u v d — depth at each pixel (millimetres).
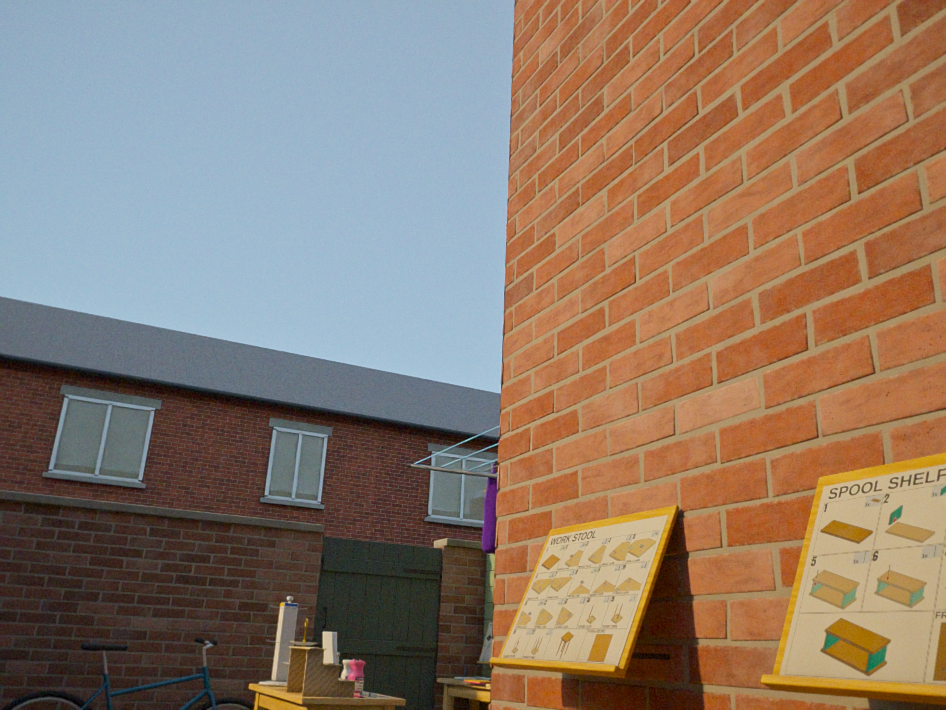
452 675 6343
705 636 1414
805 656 1069
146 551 5609
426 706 6201
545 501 1976
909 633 961
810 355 1327
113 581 5467
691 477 1524
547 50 2456
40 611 5231
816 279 1345
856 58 1358
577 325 1998
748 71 1601
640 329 1757
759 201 1502
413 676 6221
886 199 1248
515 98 2607
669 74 1844
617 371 1805
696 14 1794
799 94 1461
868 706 1119
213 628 5662
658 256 1751
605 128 2056
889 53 1298
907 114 1246
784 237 1430
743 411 1437
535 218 2317
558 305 2103
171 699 5423
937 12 1232
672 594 1510
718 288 1558
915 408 1137
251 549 5928
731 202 1572
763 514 1349
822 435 1272
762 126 1534
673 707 1451
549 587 1750
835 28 1416
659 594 1542
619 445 1744
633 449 1704
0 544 5235
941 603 949
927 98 1218
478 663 6464
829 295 1315
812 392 1306
